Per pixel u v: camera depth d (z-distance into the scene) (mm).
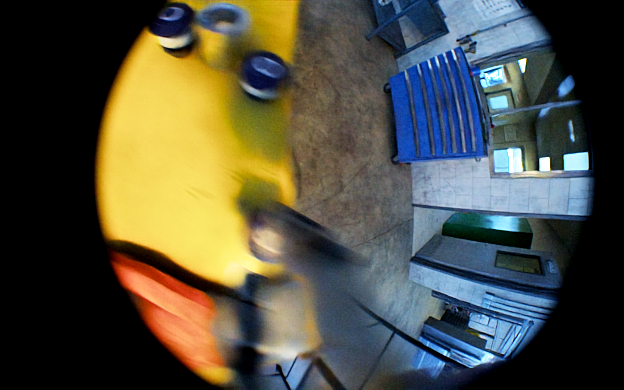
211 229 97
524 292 817
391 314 1878
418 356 2788
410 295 2213
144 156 65
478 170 1361
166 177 77
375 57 1696
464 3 1017
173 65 71
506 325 3202
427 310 2944
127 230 52
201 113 92
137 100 56
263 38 118
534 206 889
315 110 1190
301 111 1117
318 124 1207
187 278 78
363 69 1546
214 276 93
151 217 67
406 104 1435
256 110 122
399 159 1568
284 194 138
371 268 1564
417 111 1350
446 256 1891
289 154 1064
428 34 1532
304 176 1133
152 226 67
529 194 934
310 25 1130
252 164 121
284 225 54
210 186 99
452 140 1093
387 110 1769
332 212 1275
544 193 813
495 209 1214
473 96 937
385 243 1705
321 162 1222
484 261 1509
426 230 2415
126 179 55
